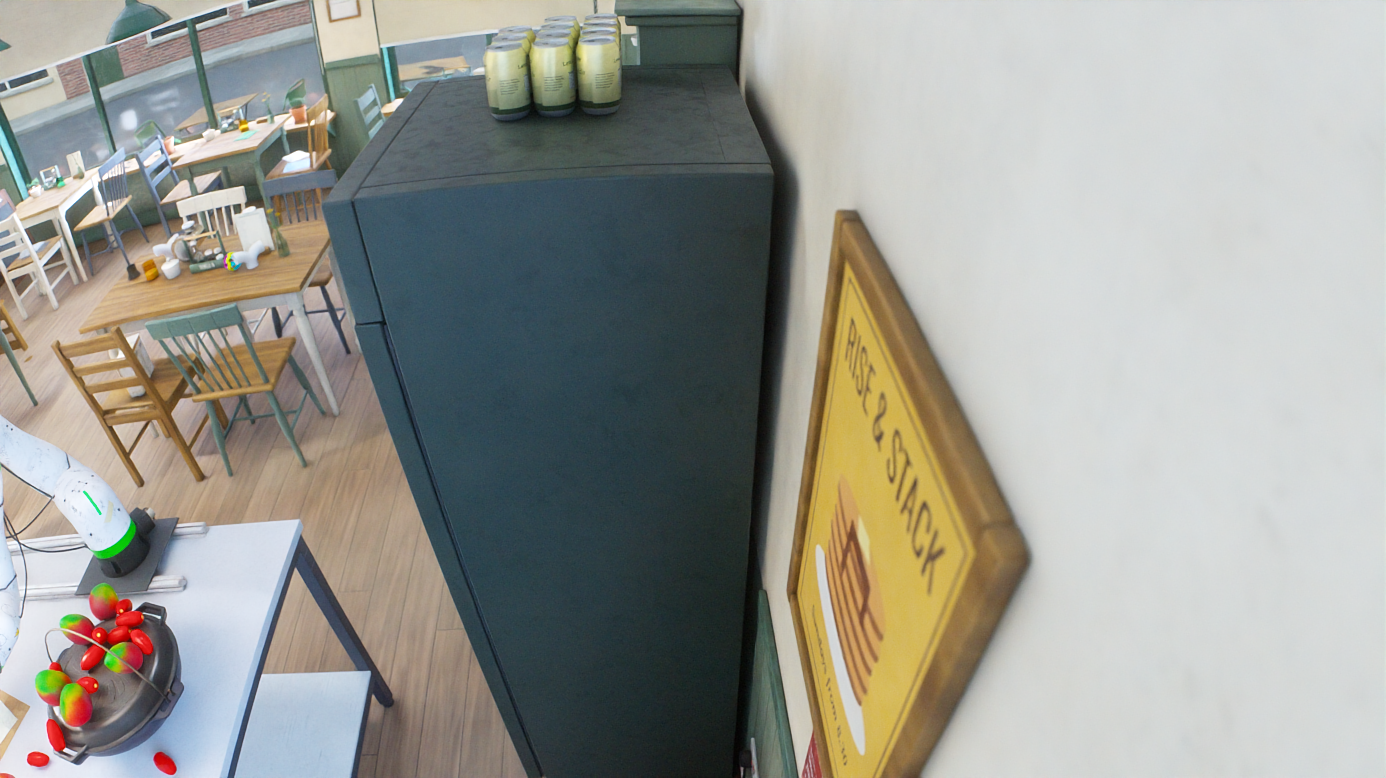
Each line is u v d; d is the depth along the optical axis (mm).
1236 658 256
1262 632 241
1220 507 261
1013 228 401
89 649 1310
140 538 1682
